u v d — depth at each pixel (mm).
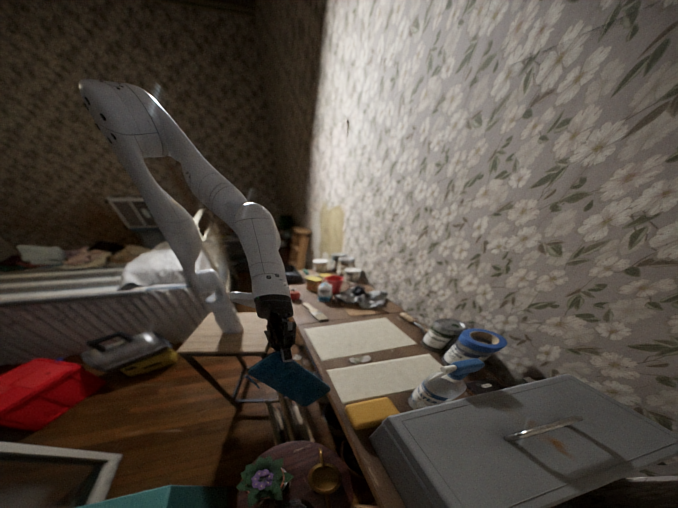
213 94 2208
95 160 2381
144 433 1247
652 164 334
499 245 571
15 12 1661
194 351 826
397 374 654
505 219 541
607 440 311
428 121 659
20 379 1259
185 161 343
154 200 436
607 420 338
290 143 1971
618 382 436
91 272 1774
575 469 278
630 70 330
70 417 1328
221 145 2523
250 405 1413
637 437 315
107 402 1422
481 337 621
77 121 2141
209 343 868
